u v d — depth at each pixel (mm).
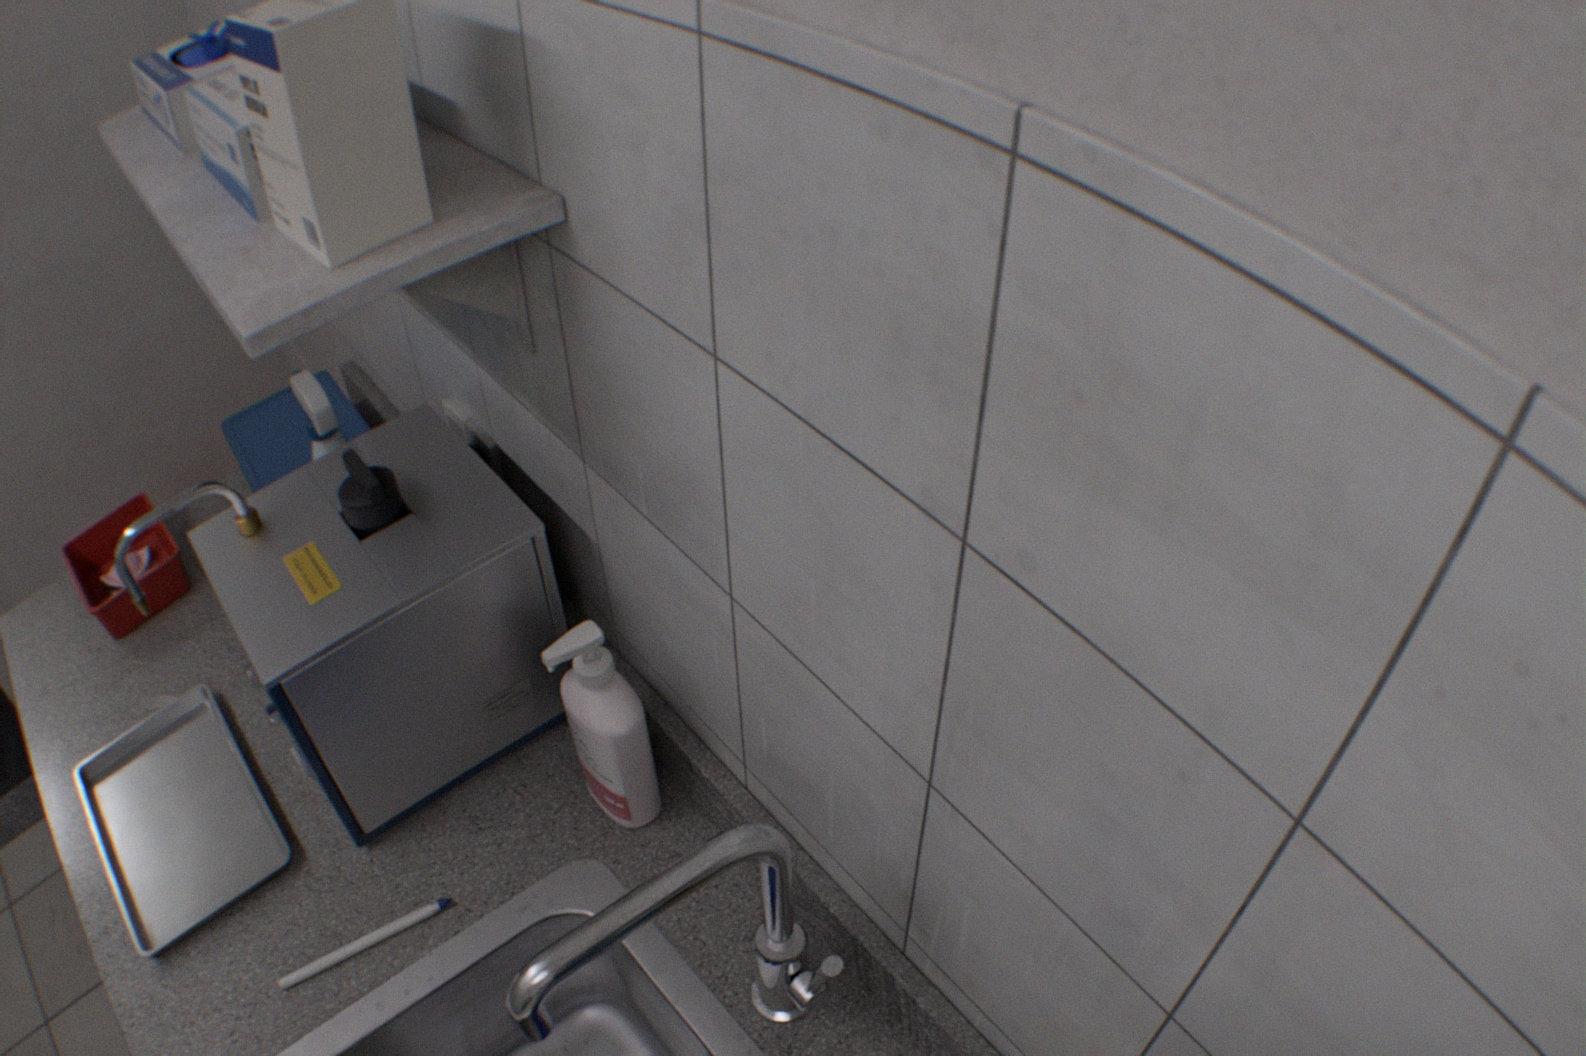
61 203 1273
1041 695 539
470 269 720
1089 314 375
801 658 733
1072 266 366
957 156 374
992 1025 817
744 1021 915
